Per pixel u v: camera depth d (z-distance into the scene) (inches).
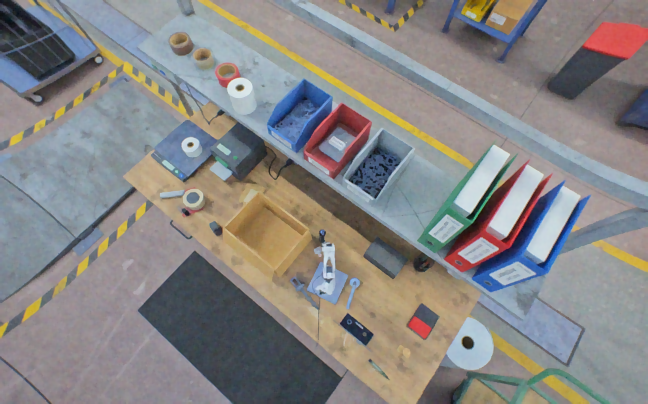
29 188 114.72
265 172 80.46
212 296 103.82
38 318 101.46
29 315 101.80
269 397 93.58
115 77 136.34
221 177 76.40
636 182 34.87
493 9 131.76
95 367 96.39
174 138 81.69
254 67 60.77
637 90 134.43
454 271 47.11
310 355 97.75
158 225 112.63
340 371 96.43
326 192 78.58
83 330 100.06
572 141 126.33
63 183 115.60
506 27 133.63
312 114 55.39
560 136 127.15
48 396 94.29
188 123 83.36
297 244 65.80
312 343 99.16
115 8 150.64
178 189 78.57
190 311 102.08
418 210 50.52
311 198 77.97
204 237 74.21
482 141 126.04
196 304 102.89
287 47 143.06
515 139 38.21
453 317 68.25
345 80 136.60
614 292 105.58
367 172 52.43
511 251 38.98
